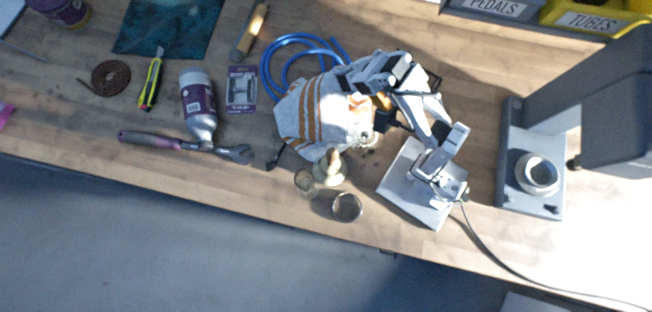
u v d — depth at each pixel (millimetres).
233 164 711
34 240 1529
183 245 1522
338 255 1511
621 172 472
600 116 483
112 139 727
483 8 525
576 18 503
